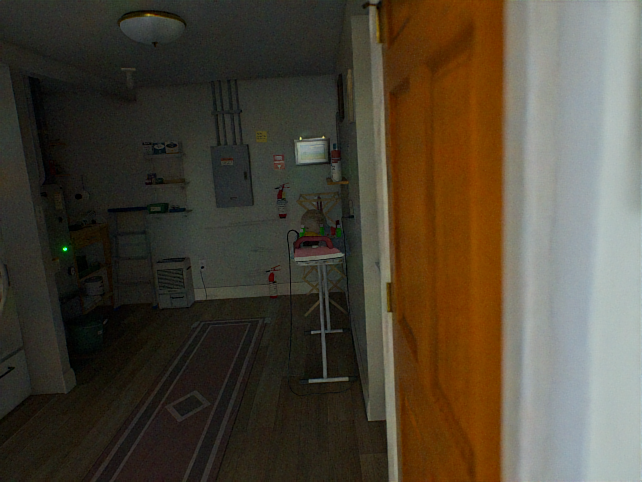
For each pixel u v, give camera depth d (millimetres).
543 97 365
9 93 2835
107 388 3213
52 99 4750
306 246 2975
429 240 872
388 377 1515
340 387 3020
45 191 3863
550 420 411
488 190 529
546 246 386
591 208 328
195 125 4793
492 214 521
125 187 4910
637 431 352
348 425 2596
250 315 4514
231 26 2800
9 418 2904
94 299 4691
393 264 1328
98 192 4920
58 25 2564
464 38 606
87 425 2767
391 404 1504
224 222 4975
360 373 3093
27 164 2928
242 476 2235
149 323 4477
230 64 3920
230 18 2640
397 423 1459
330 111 4765
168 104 4756
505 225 458
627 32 301
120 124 4793
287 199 4929
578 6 328
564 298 373
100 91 3986
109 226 4986
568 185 356
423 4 782
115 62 3564
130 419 2790
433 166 835
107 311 4934
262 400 2921
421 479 1089
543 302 395
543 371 406
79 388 3242
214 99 4693
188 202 4937
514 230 432
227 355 3612
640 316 335
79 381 3347
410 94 997
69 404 3028
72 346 4019
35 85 3836
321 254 2720
